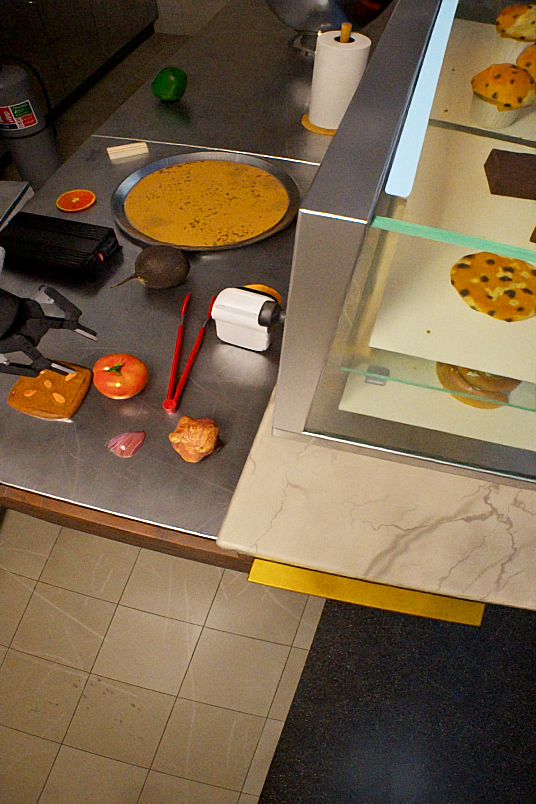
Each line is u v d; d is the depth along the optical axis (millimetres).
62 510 676
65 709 1281
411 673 1354
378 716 1297
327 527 501
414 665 1365
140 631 1394
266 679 1343
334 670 1358
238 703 1309
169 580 1466
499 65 475
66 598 1429
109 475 701
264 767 1228
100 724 1267
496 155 463
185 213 928
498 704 1311
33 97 1802
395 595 505
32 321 578
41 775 1197
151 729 1267
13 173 2277
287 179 971
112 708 1289
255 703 1310
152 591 1450
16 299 554
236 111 1106
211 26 1336
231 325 740
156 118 1088
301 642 1394
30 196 1221
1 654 1342
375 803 1189
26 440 720
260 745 1256
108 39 2519
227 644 1386
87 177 984
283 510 508
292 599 1451
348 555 489
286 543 493
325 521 504
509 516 509
